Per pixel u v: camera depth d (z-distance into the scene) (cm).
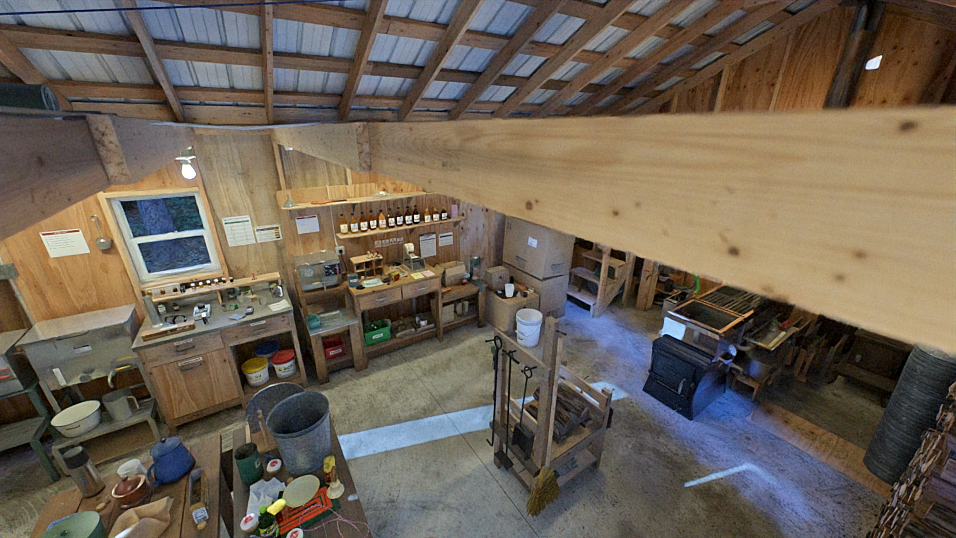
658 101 518.4
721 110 460.1
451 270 413.4
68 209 266.1
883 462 253.4
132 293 302.0
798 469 264.4
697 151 30.2
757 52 418.1
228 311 307.7
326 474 175.2
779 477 258.4
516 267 475.6
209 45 231.7
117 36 208.5
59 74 225.8
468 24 248.7
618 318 473.1
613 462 269.7
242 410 318.3
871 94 351.1
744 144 27.3
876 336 337.8
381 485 252.0
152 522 152.2
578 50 317.7
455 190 66.3
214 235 314.7
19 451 277.7
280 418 187.2
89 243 278.0
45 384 253.9
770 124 25.8
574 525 226.9
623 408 321.5
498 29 289.2
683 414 312.2
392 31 256.2
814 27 374.9
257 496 170.7
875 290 23.0
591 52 356.5
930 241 20.7
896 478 248.9
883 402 324.6
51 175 55.2
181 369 280.6
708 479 256.8
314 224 357.4
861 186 22.6
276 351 351.1
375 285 358.1
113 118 77.8
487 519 230.3
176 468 174.7
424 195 395.4
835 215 23.9
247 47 242.3
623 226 37.7
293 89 301.3
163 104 274.7
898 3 278.5
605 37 339.9
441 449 280.2
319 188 349.9
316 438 177.4
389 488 249.9
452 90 366.0
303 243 357.2
